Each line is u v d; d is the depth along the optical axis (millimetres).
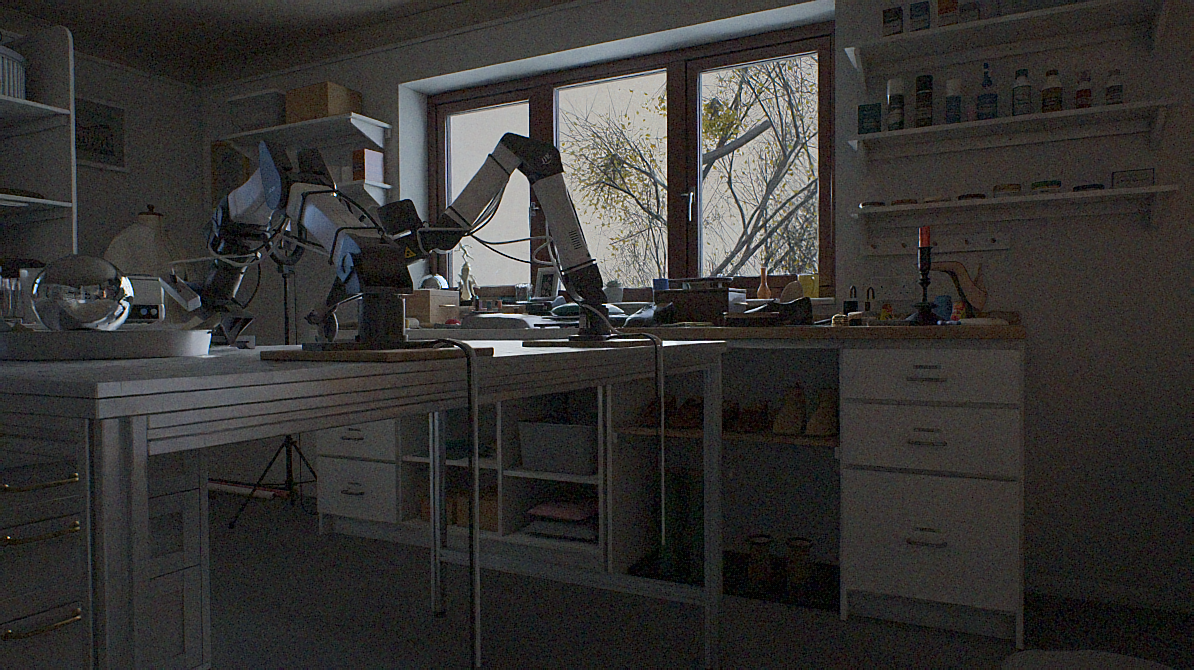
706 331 2502
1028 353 2591
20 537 1513
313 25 3800
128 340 1082
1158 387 2427
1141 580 2458
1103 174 2483
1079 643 2177
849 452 2325
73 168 3347
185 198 4448
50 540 1561
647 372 1570
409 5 3574
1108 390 2489
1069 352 2536
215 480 4453
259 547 3201
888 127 2671
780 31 3167
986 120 2476
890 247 2768
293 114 3841
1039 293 2573
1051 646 2158
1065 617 2370
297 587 2702
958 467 2187
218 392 694
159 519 1771
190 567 1835
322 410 825
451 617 2410
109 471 619
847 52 2656
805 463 2915
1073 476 2538
